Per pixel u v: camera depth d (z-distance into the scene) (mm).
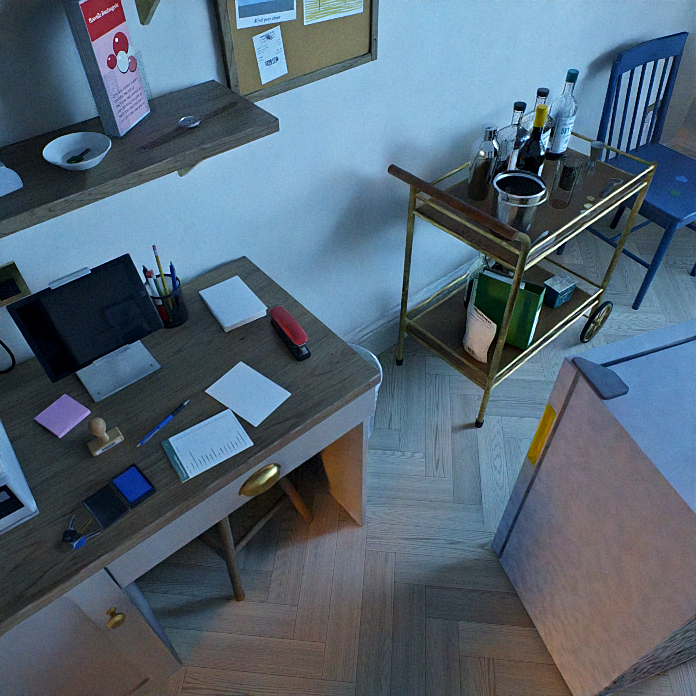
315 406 1182
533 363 2249
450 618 1616
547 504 1339
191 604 1652
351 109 1509
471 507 1842
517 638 1578
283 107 1370
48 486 1066
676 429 1003
